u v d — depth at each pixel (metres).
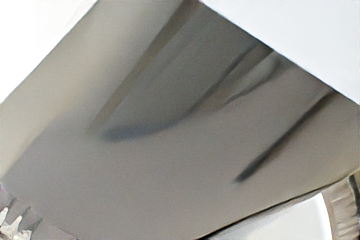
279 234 0.229
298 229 0.230
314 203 0.234
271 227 0.229
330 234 0.231
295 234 0.230
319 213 0.233
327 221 0.232
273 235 0.228
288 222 0.230
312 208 0.233
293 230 0.230
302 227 0.231
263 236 0.227
